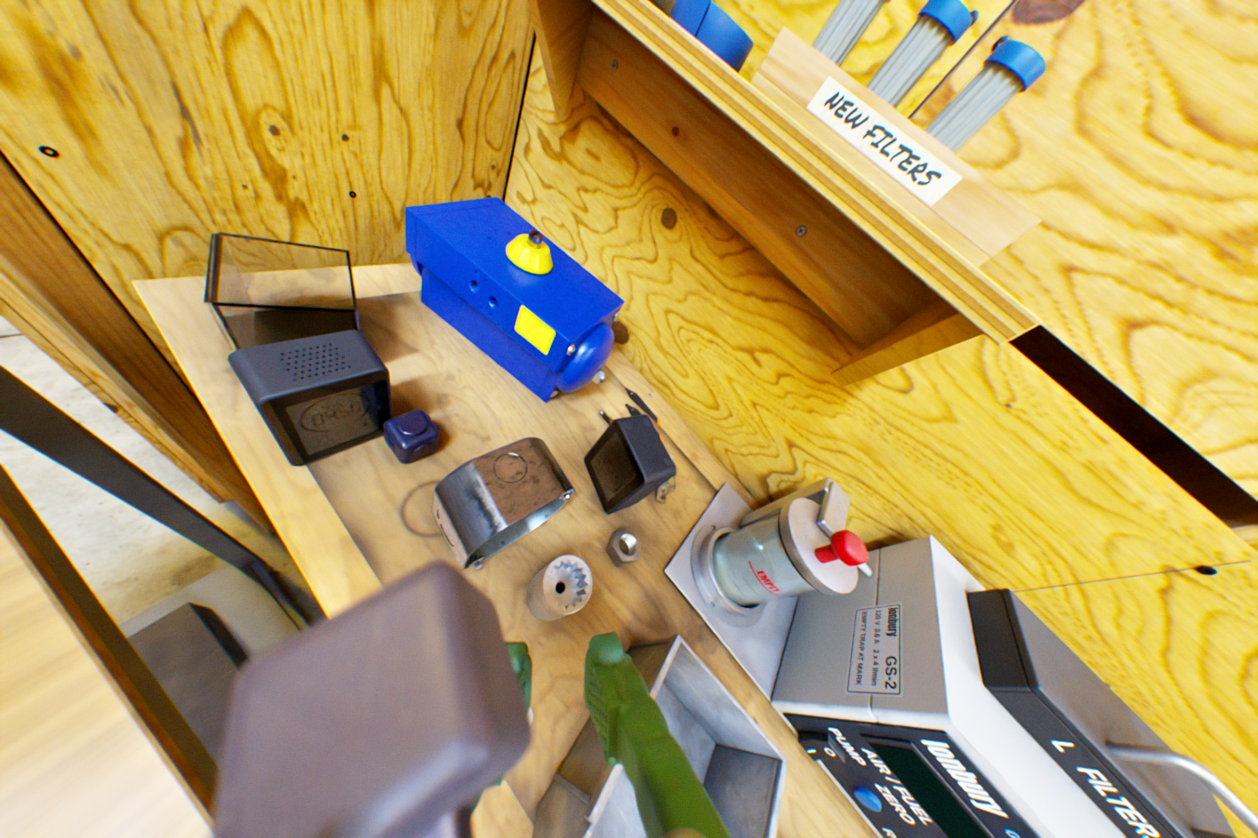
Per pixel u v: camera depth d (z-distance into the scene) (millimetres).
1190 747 291
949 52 230
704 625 328
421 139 411
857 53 256
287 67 301
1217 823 222
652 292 448
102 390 530
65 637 160
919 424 322
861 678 263
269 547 880
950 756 210
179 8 247
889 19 241
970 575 320
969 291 173
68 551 731
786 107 216
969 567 342
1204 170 192
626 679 144
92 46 236
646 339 484
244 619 698
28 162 252
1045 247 237
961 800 216
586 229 475
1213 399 219
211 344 267
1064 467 273
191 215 329
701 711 261
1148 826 206
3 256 276
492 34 382
